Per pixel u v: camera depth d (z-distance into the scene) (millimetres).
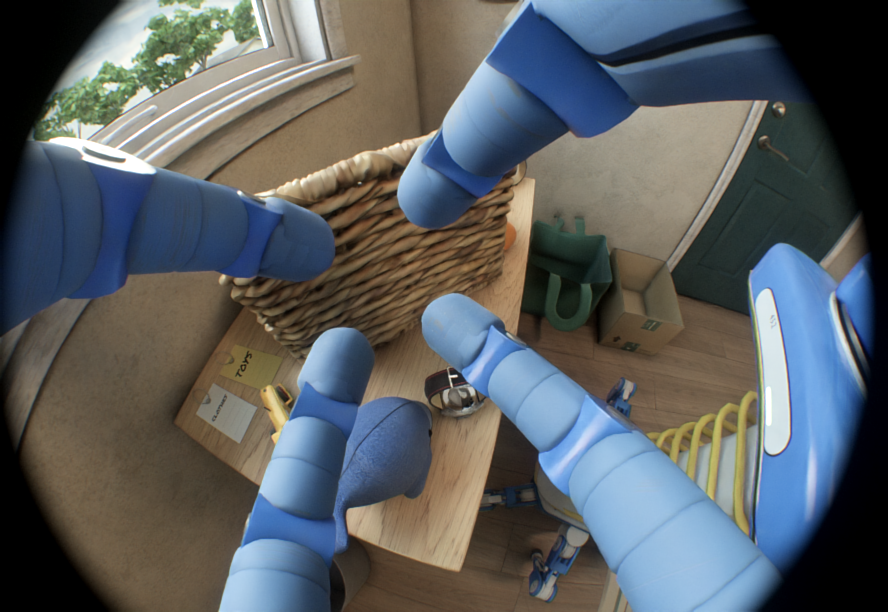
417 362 382
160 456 317
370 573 732
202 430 329
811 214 577
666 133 751
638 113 745
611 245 1255
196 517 378
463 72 849
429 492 285
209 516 412
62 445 154
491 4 615
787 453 82
